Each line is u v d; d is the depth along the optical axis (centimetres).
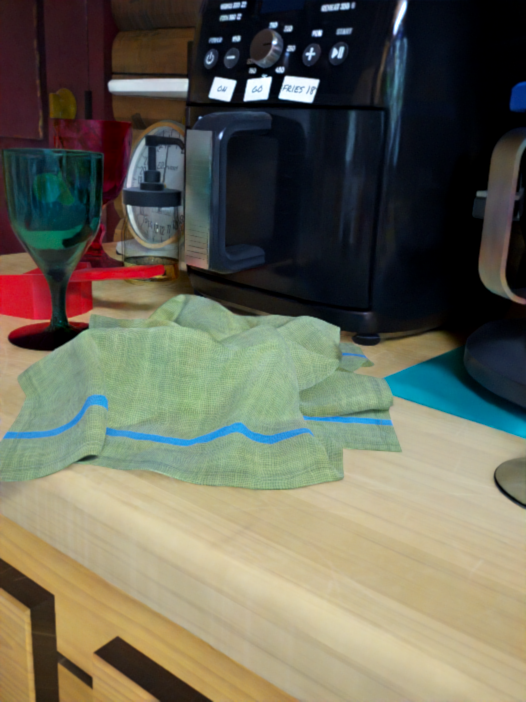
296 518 31.3
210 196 53.4
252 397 38.0
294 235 56.3
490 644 24.1
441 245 56.2
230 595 27.7
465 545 29.9
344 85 51.1
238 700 32.6
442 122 52.3
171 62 107.0
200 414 39.5
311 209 54.7
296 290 57.6
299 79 53.8
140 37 110.7
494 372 44.4
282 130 55.1
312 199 54.5
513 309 72.2
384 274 54.3
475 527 31.3
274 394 39.0
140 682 34.5
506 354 45.2
